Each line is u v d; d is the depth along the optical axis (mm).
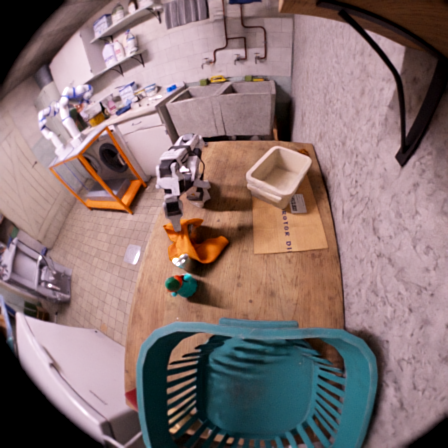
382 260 230
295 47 909
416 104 128
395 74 91
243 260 416
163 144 1301
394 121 186
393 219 211
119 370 383
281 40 924
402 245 184
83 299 876
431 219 130
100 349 474
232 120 1167
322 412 133
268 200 495
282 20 753
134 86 1136
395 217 206
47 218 1074
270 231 458
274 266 404
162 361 157
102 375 257
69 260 1093
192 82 1287
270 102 1021
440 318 79
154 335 153
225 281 384
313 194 530
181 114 1106
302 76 829
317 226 461
